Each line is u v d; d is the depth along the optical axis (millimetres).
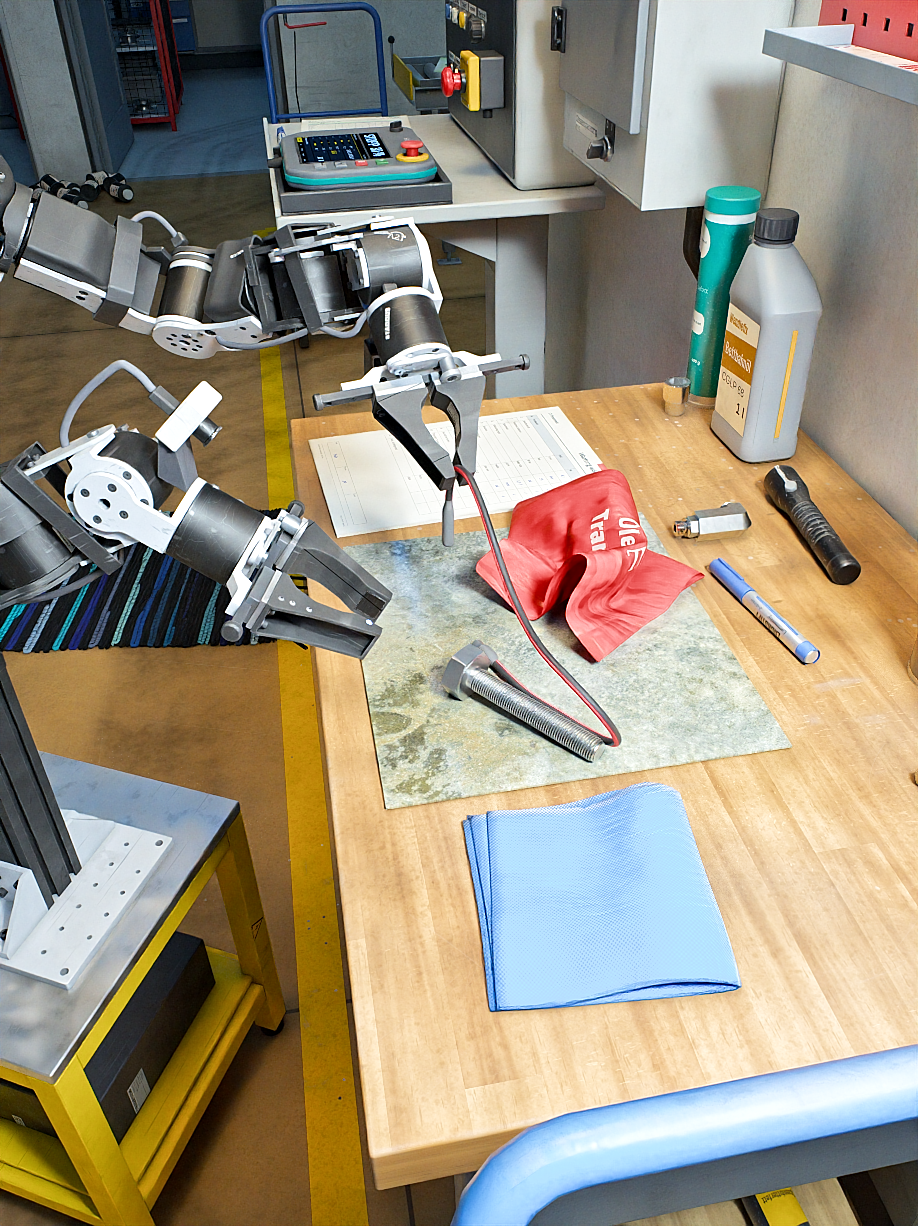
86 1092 1007
